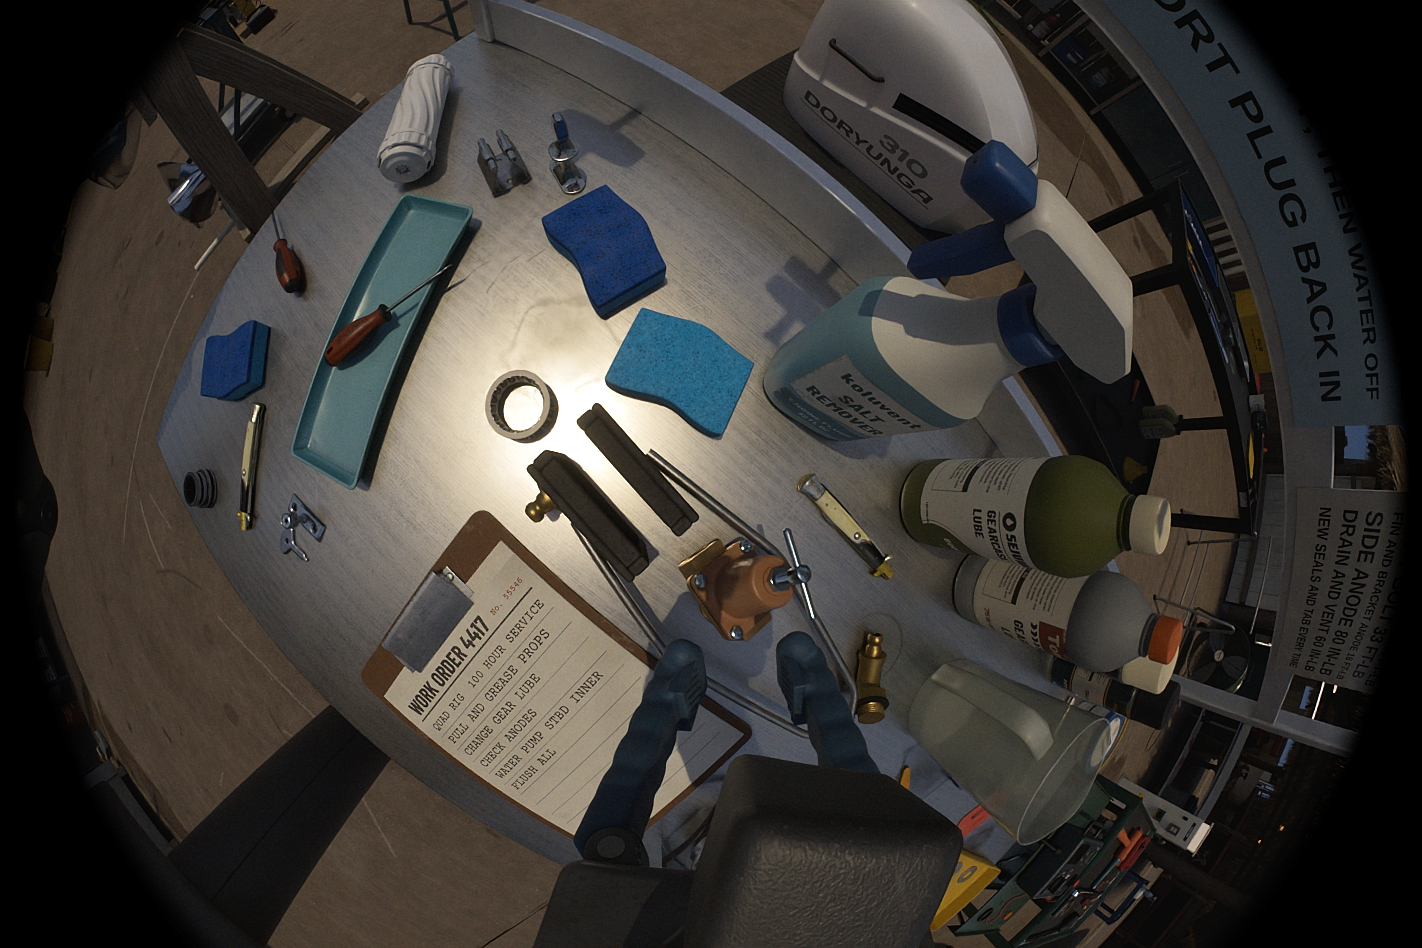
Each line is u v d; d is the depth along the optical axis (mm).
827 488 372
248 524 259
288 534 273
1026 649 435
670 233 342
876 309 197
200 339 234
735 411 355
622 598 302
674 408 331
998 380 173
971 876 452
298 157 797
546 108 313
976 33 590
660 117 323
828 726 150
